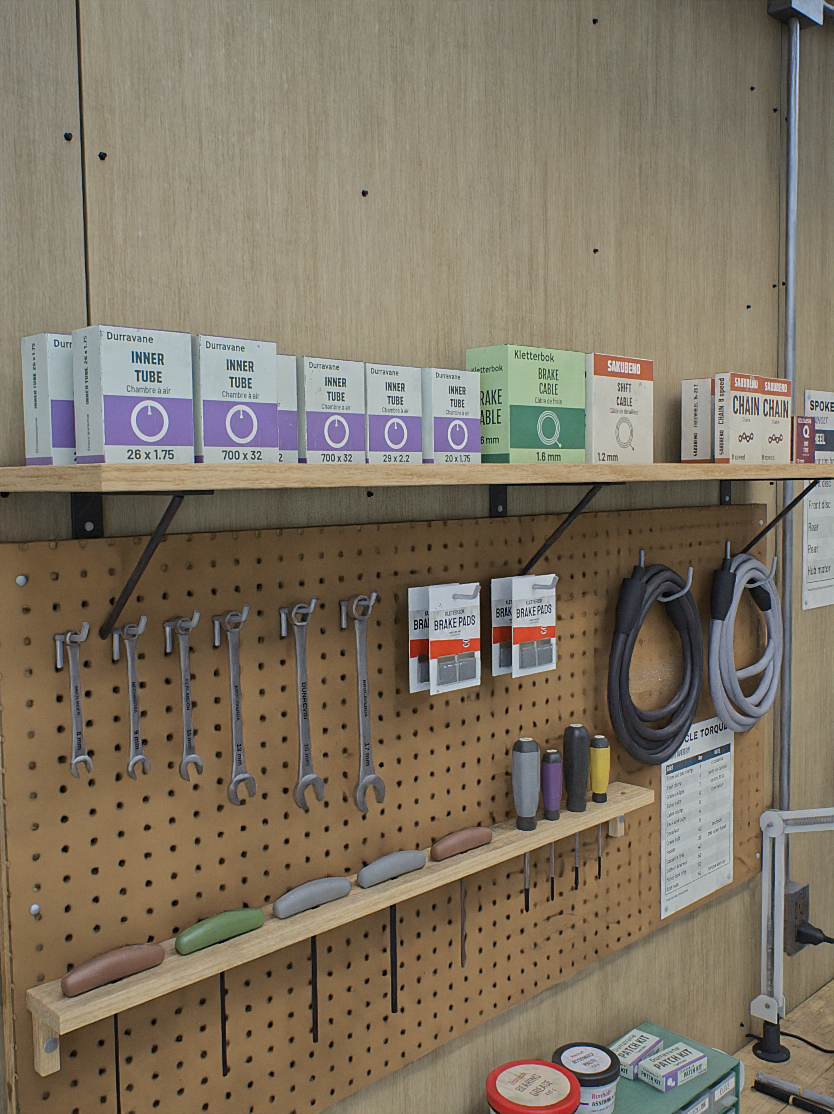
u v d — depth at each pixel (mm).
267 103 1031
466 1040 1292
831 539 1924
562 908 1373
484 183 1249
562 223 1353
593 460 1245
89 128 905
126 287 935
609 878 1444
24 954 870
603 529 1400
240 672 1013
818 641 1910
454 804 1222
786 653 1774
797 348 1807
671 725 1456
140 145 939
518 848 1212
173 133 961
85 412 783
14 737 856
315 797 1077
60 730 911
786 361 1741
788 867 1802
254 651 1017
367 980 1145
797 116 1711
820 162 1836
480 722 1247
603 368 1252
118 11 919
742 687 1674
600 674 1409
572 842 1382
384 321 1149
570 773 1310
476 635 1143
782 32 1725
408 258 1169
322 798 1034
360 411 1024
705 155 1579
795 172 1717
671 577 1432
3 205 857
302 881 1070
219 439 835
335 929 1104
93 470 716
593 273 1402
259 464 798
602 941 1438
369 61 1118
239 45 1006
